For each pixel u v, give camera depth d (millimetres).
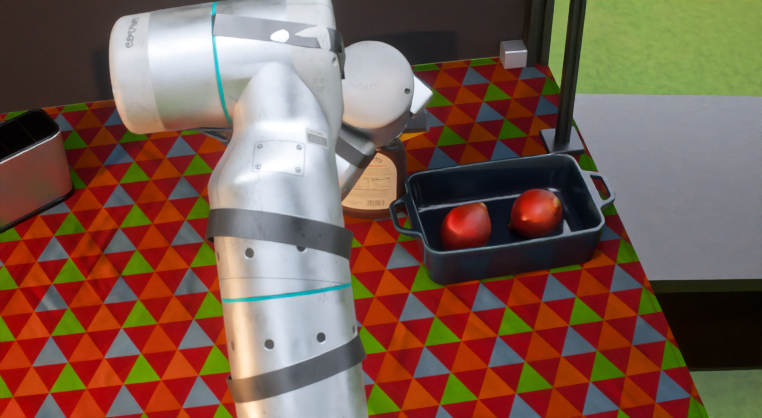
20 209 1749
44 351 1576
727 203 2454
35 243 1732
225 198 898
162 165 1862
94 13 1868
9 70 1909
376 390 1532
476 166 1750
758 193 2478
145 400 1517
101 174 1847
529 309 1636
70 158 1876
